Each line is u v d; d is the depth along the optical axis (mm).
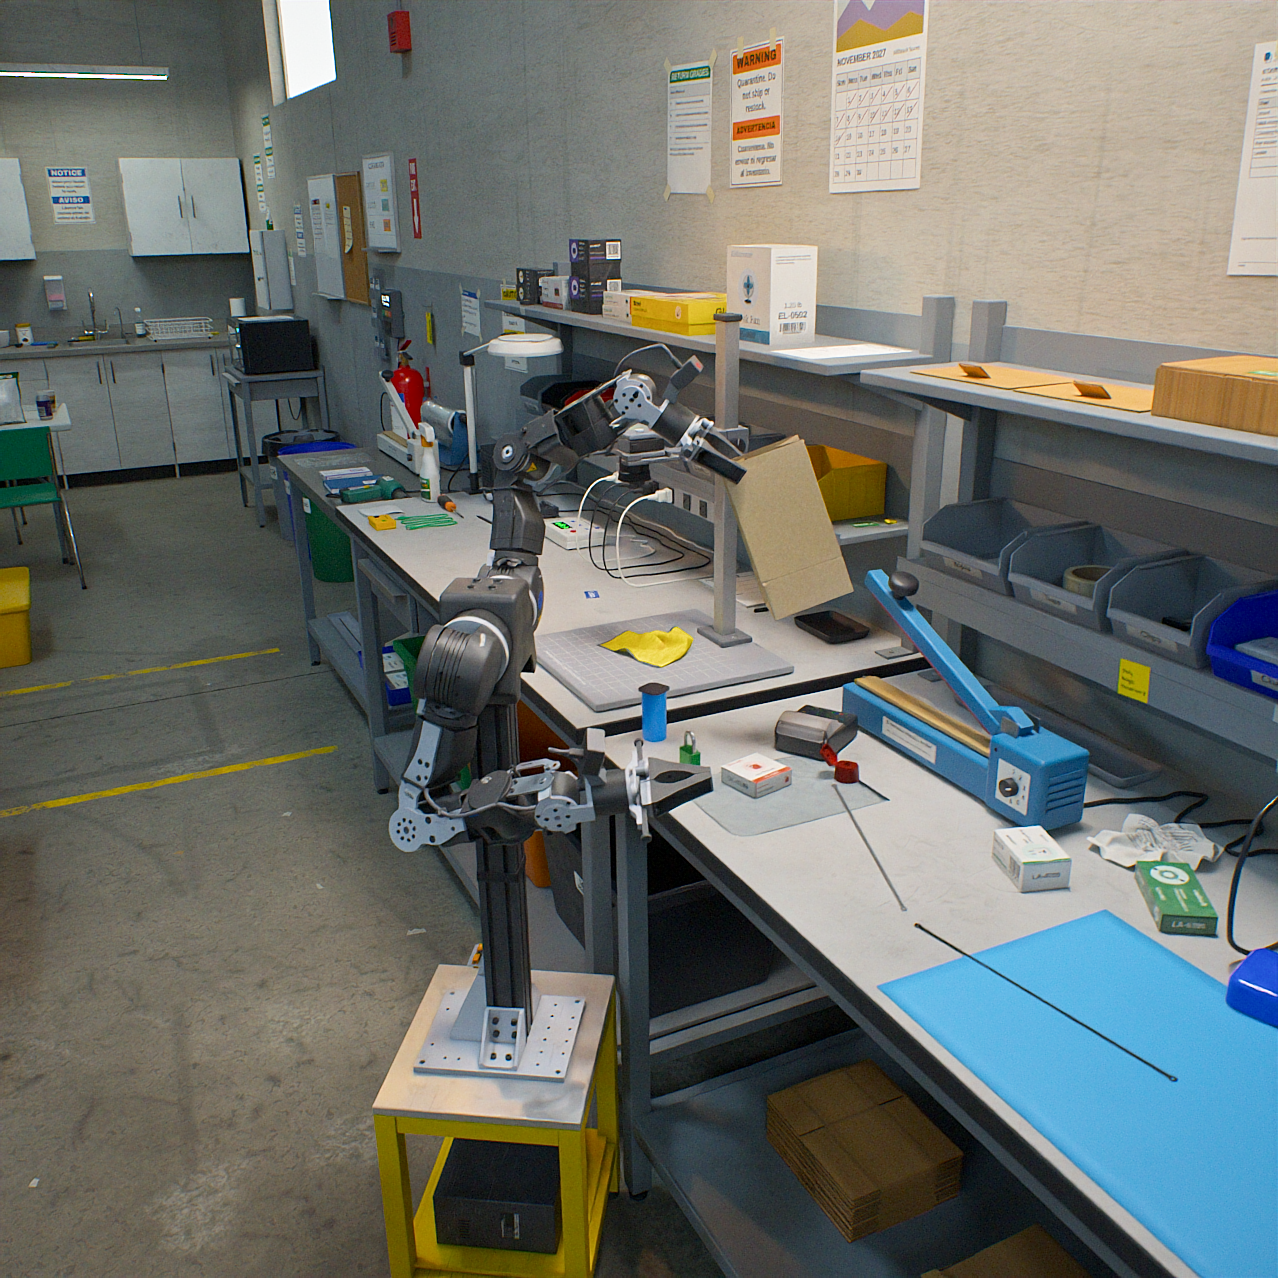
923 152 2120
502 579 1727
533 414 3561
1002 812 1682
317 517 5871
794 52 2412
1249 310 1602
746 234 2679
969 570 1926
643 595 2689
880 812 1720
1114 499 1852
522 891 1870
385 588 3096
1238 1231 1014
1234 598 1557
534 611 1801
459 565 2938
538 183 3688
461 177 4306
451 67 4215
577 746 2113
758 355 2226
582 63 3280
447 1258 1946
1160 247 1711
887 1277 1838
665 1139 2116
